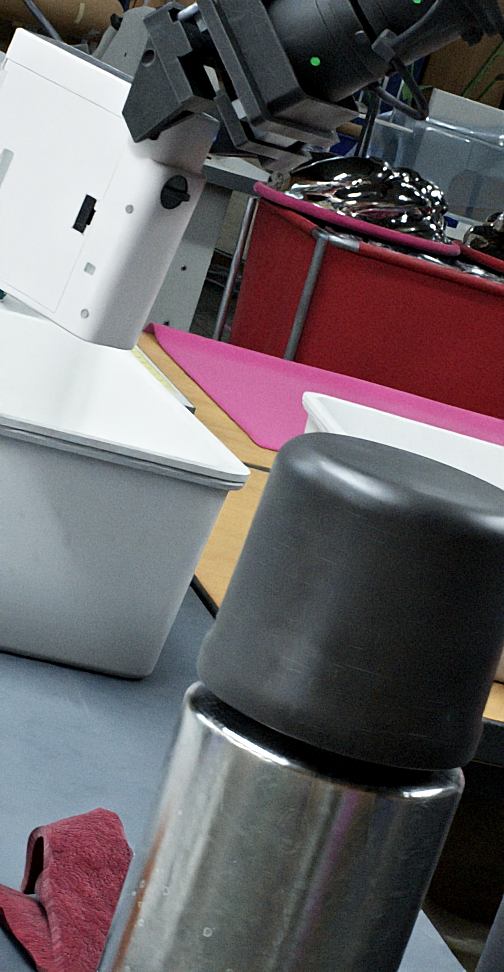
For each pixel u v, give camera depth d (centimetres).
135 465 122.4
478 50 1421.8
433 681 56.1
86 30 732.4
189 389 230.4
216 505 125.2
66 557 123.8
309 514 56.0
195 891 57.3
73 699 121.1
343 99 111.1
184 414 137.0
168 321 562.5
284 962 56.9
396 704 55.9
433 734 56.6
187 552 125.5
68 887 86.0
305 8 104.6
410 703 56.0
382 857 56.9
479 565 55.8
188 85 103.7
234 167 568.0
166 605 126.2
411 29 101.3
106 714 120.4
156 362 240.6
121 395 148.7
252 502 185.7
